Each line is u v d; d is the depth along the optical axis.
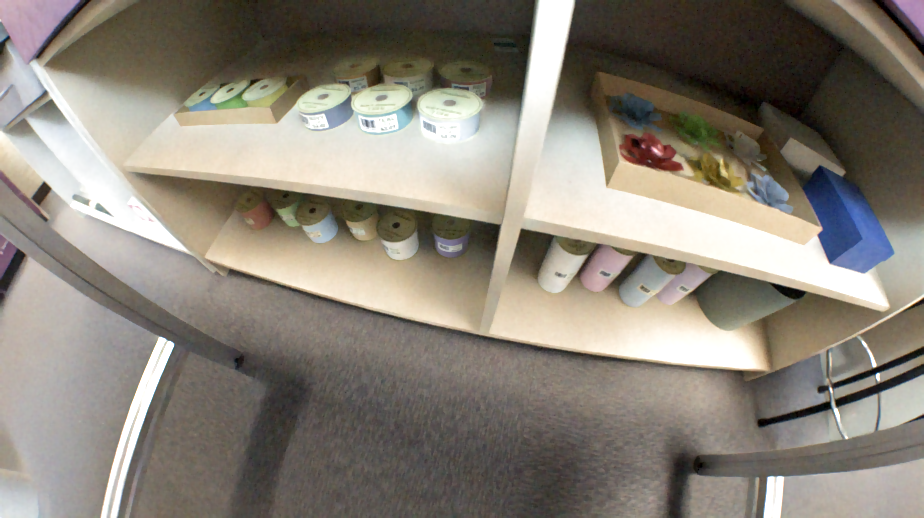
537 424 0.563
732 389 0.554
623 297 0.586
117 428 0.480
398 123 0.361
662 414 0.548
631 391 0.585
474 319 0.582
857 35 0.075
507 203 0.265
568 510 0.459
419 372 0.629
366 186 0.319
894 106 0.168
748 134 0.378
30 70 0.165
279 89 0.398
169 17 0.375
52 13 0.096
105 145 0.344
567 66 0.489
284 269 0.645
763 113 0.386
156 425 0.367
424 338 0.671
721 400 0.544
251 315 0.695
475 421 0.572
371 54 0.522
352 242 0.683
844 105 0.297
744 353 0.503
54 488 0.299
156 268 0.771
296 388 0.602
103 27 0.250
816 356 0.552
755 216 0.271
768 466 0.286
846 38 0.129
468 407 0.588
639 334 0.551
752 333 0.526
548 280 0.579
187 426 0.524
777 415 0.490
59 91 0.219
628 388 0.590
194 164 0.363
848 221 0.217
